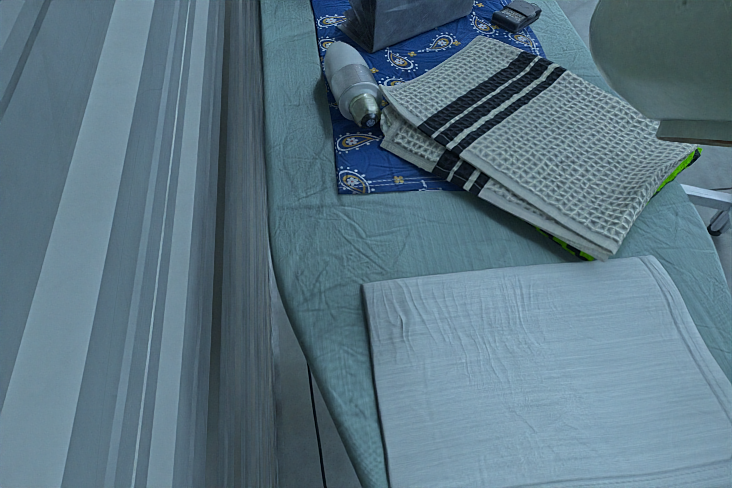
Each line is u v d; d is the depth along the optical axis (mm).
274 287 1417
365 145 507
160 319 335
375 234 444
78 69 240
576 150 474
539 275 416
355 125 524
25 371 205
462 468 329
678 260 440
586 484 326
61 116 218
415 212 460
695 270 434
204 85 595
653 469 333
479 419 348
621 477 330
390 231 446
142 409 287
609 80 170
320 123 526
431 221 455
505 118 497
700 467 335
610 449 340
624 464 334
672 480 330
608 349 383
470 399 356
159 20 405
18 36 184
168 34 432
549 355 378
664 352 383
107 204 271
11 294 170
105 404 239
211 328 565
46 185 200
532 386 363
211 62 665
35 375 207
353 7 591
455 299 399
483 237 447
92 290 240
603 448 340
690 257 442
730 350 391
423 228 450
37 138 196
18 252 176
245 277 846
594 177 455
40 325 218
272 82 563
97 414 230
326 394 363
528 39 630
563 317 394
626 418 352
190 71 581
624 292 407
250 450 735
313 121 528
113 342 255
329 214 455
